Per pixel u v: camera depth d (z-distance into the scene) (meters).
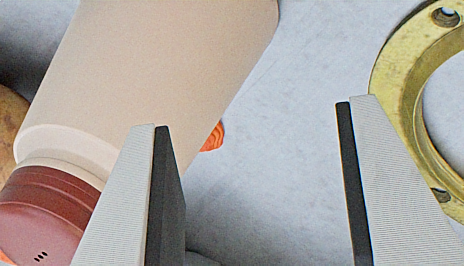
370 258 0.129
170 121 0.303
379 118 0.146
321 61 0.348
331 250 0.428
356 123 0.147
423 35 0.315
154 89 0.302
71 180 0.292
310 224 0.421
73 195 0.289
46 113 0.304
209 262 0.468
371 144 0.142
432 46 0.317
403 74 0.331
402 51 0.324
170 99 0.304
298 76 0.359
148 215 0.145
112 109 0.298
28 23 0.406
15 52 0.424
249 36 0.325
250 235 0.447
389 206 0.131
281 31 0.346
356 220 0.133
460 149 0.350
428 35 0.315
